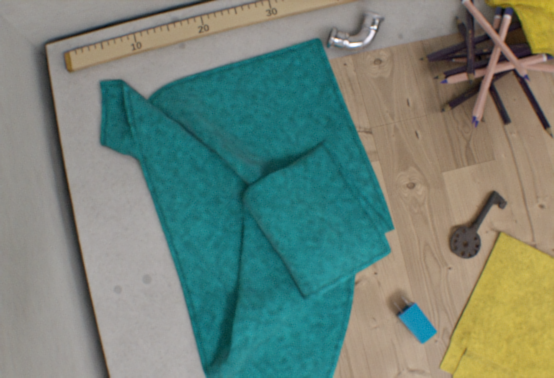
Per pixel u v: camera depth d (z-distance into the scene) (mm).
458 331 898
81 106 944
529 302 898
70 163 934
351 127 933
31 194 839
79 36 956
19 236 764
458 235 910
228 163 893
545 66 922
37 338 740
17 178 800
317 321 902
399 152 933
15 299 706
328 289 877
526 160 931
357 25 956
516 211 922
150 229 923
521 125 937
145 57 952
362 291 911
